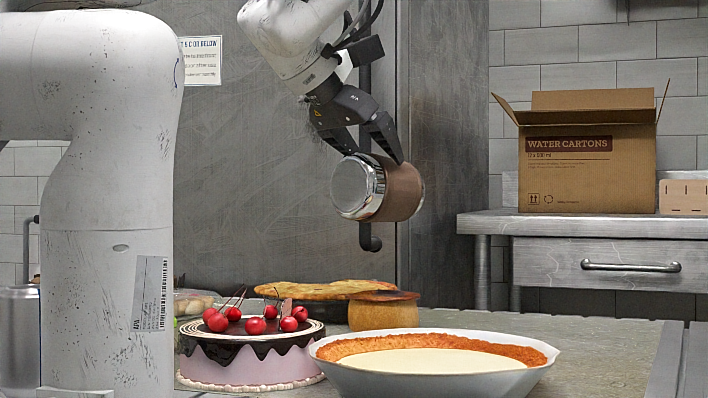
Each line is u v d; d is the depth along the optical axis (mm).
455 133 2136
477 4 2340
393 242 1751
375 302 1284
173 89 644
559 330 1330
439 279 2011
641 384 980
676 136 2315
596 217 1885
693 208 1914
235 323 1048
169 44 638
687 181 1920
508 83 2466
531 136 2044
